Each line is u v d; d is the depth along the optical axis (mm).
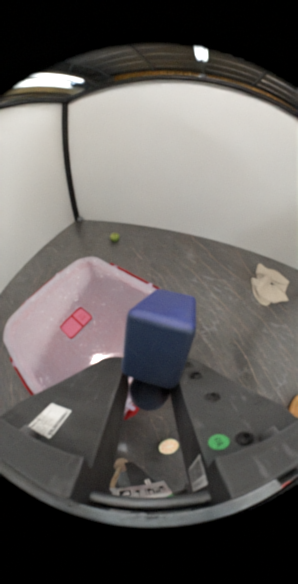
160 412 196
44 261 429
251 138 231
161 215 536
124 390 67
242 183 357
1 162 161
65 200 517
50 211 462
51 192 425
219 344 282
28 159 250
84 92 151
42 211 423
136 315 52
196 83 122
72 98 165
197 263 446
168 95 185
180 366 51
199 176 390
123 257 447
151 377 54
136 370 56
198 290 376
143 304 59
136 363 55
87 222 611
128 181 460
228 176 358
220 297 364
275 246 465
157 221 559
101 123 288
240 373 238
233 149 284
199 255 473
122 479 93
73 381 52
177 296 79
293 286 409
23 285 355
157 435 166
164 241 515
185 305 66
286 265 491
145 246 489
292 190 289
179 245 504
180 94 175
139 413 193
